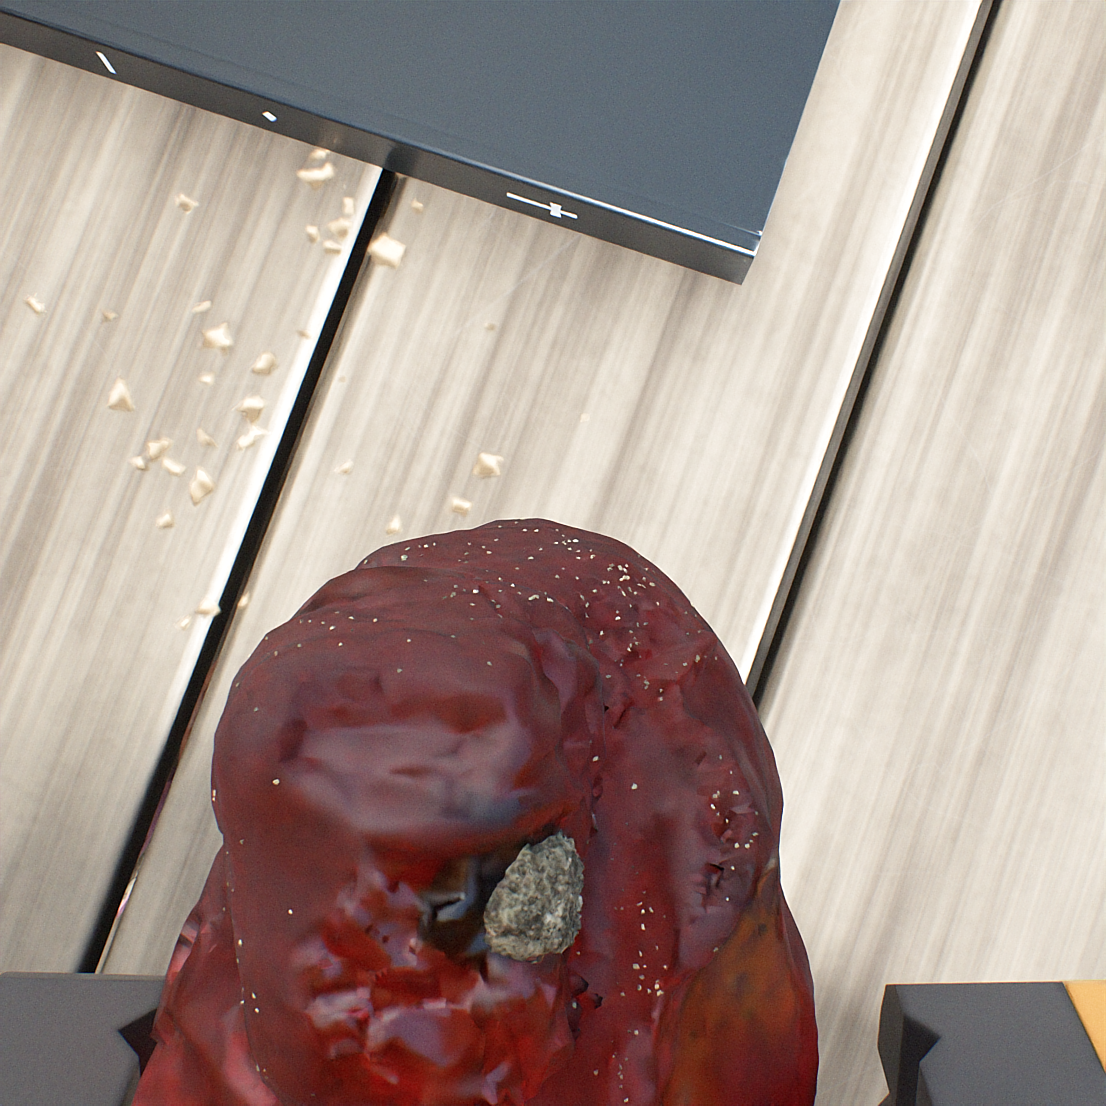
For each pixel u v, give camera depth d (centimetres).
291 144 40.2
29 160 40.0
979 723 39.3
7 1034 9.8
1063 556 39.7
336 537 39.4
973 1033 10.0
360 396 39.7
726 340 40.0
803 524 98.9
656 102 37.7
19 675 39.0
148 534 39.3
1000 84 40.7
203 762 38.9
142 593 39.2
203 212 40.0
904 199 40.5
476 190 39.2
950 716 39.3
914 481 39.8
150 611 39.2
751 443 39.8
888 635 39.5
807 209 40.4
